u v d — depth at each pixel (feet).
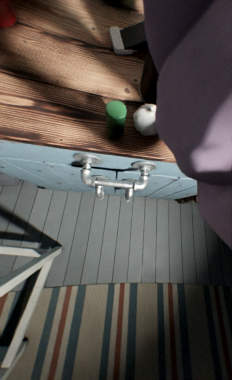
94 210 3.284
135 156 0.941
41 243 2.999
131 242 3.236
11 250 2.532
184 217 3.557
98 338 2.788
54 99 0.935
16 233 2.987
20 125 0.863
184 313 3.070
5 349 2.622
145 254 3.221
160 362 2.852
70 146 0.879
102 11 1.164
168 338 2.941
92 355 2.734
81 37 1.081
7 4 0.953
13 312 2.719
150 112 0.829
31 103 0.906
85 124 0.926
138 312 2.954
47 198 3.210
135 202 3.466
